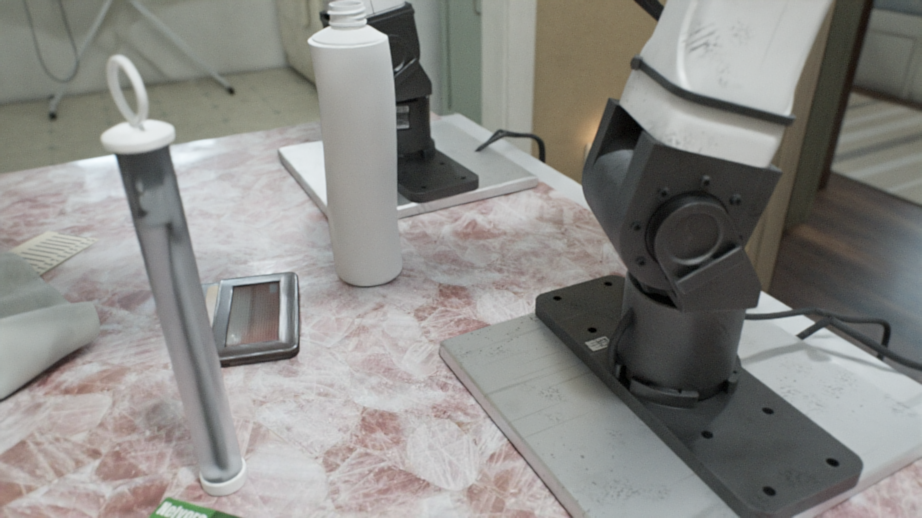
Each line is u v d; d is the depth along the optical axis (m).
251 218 0.622
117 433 0.389
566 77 1.535
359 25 0.440
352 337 0.464
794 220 2.157
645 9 0.365
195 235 0.596
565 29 1.481
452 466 0.363
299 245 0.577
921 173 2.473
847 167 2.531
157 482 0.357
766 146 0.299
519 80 1.466
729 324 0.349
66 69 3.440
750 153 0.300
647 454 0.352
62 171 0.726
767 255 1.573
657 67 0.309
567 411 0.381
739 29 0.282
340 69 0.436
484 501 0.343
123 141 0.257
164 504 0.322
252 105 3.319
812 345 0.453
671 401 0.365
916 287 1.836
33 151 2.826
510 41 1.418
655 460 0.349
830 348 0.450
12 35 3.280
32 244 0.583
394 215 0.505
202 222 0.617
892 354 0.421
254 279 0.516
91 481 0.359
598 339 0.420
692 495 0.329
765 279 1.630
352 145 0.460
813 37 0.288
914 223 2.153
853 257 1.978
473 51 2.429
